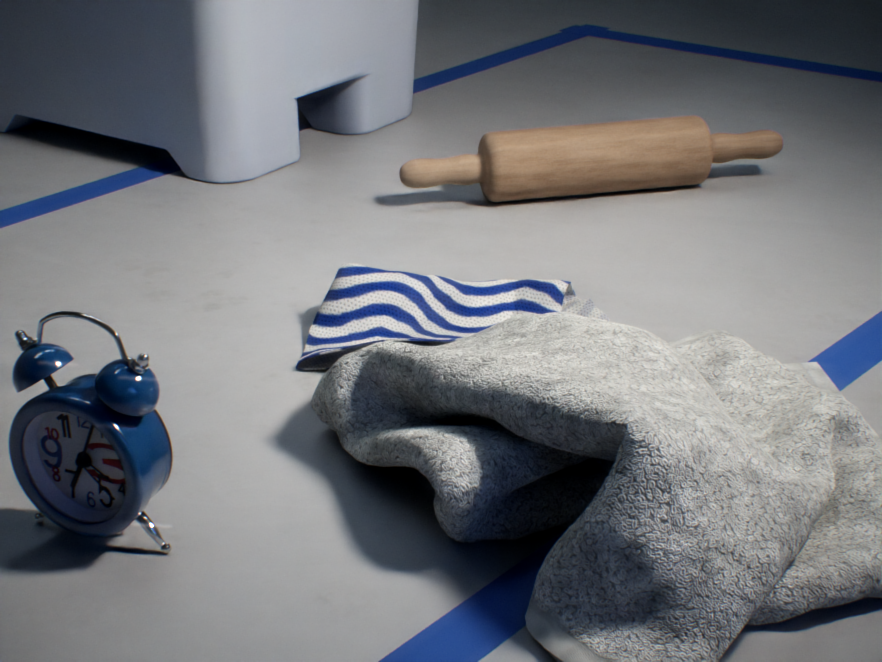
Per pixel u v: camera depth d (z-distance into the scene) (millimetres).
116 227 888
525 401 538
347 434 615
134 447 542
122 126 985
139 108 969
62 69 998
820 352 718
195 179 966
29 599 543
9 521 591
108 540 577
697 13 1365
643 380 548
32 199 935
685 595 493
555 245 851
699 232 865
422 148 1018
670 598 494
